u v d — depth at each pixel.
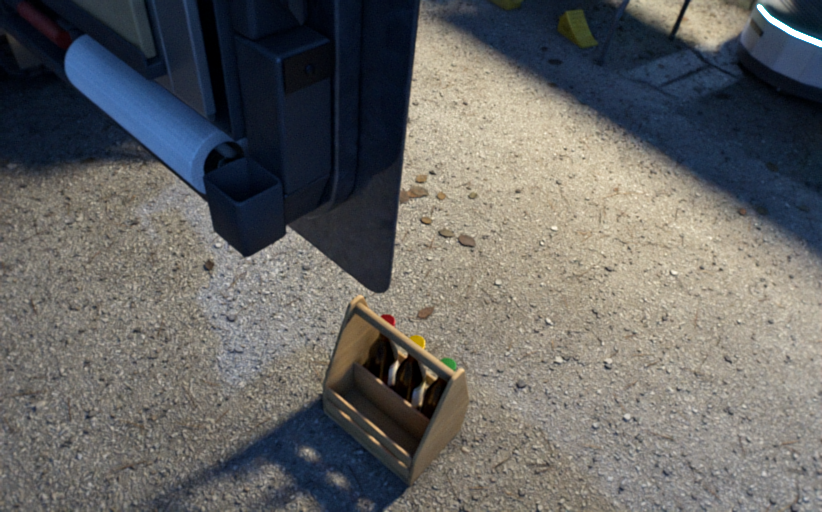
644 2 2.931
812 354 1.427
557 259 1.586
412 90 2.146
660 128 2.104
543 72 2.327
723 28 2.784
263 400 1.217
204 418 1.178
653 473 1.176
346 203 0.525
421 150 1.888
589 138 2.019
